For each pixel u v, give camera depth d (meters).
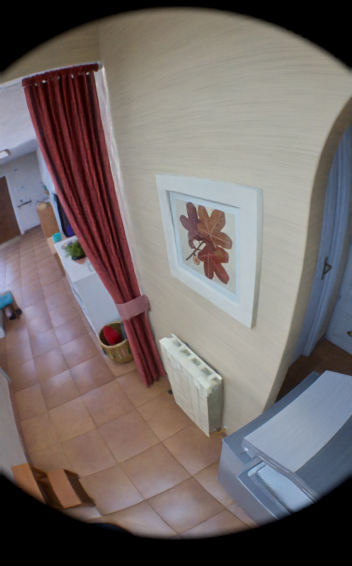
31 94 0.788
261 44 0.316
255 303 0.728
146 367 1.920
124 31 0.607
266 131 0.461
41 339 2.670
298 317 0.666
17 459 1.097
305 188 0.452
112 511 0.986
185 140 0.701
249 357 0.891
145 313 1.700
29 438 1.495
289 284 0.602
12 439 1.271
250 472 0.638
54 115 0.900
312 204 0.469
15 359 2.370
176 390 1.530
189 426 1.670
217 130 0.578
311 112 0.345
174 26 0.439
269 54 0.323
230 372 1.071
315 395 0.546
